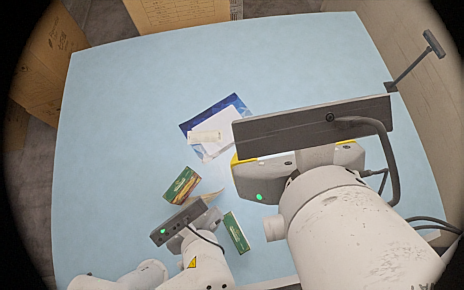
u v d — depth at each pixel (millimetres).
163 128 882
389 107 147
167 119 895
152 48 1025
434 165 1131
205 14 1064
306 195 137
